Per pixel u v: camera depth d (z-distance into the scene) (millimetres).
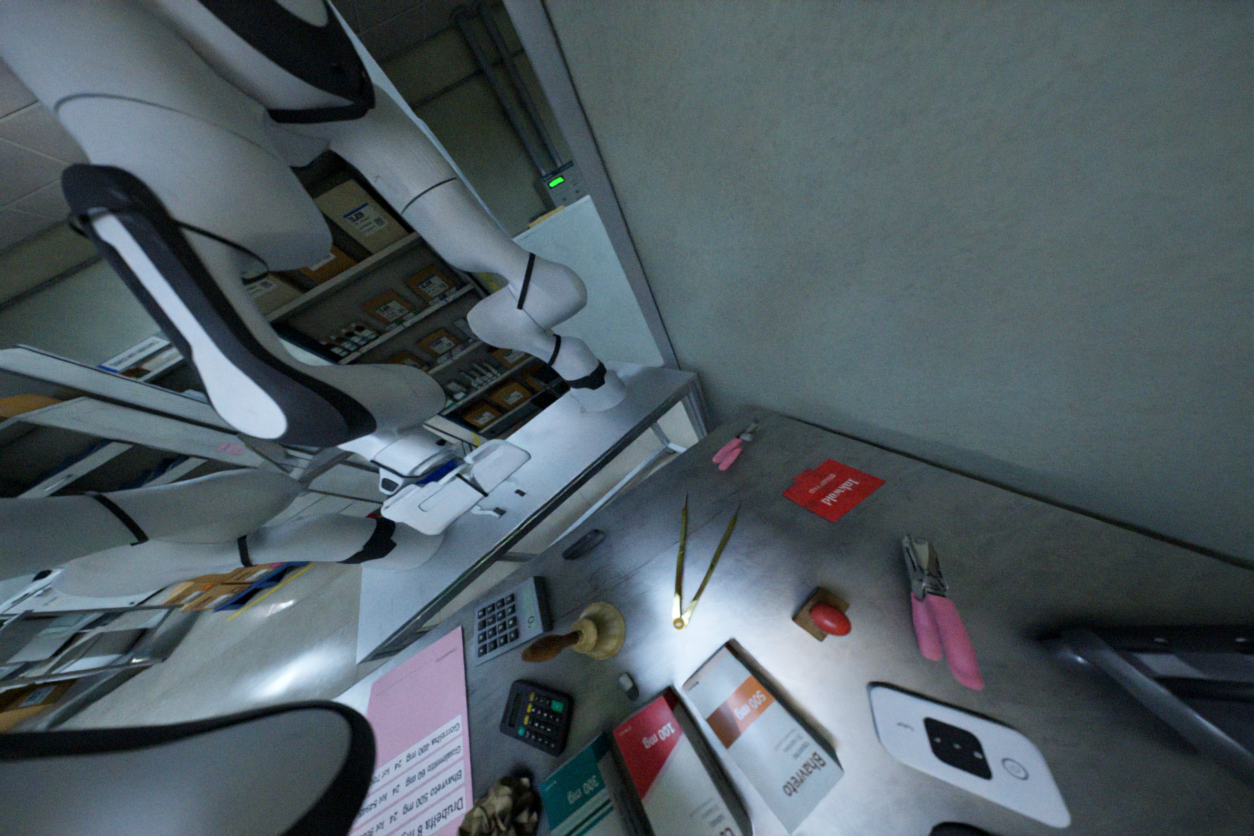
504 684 365
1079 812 176
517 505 587
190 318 176
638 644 335
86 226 160
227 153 186
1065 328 213
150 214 160
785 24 185
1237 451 205
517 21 294
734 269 372
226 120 186
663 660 315
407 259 1641
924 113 177
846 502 338
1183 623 205
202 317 175
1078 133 150
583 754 269
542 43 296
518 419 2562
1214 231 148
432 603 510
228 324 180
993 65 151
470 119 2551
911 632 255
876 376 360
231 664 1836
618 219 437
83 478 1677
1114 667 186
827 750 220
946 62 159
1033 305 214
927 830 191
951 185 193
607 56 269
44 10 143
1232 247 148
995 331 242
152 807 95
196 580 2006
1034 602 239
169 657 2220
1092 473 283
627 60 261
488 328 466
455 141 2591
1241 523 237
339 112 239
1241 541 247
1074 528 258
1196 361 185
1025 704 208
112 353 2399
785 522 362
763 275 350
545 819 267
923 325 276
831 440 414
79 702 2309
